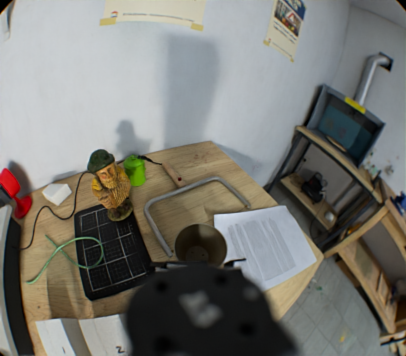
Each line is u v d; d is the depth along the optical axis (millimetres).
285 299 234
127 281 226
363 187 680
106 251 258
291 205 1545
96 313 158
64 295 153
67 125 290
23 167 233
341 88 877
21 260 140
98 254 247
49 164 308
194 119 553
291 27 373
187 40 314
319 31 418
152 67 332
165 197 380
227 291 52
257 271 285
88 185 376
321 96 832
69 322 103
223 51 391
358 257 807
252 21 320
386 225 502
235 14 283
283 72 588
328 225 1138
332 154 844
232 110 620
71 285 177
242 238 344
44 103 199
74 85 234
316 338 490
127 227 312
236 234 351
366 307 527
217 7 246
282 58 513
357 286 739
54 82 186
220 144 738
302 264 300
